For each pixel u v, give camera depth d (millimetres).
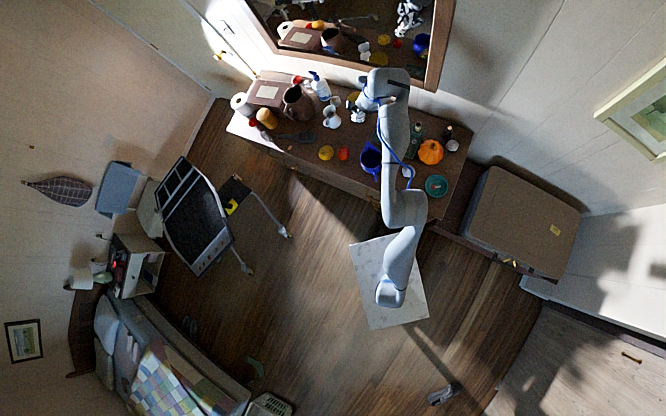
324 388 1820
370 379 1743
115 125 1560
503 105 744
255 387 1970
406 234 636
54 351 1319
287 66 1237
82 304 1631
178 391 1478
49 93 907
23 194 942
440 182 1024
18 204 913
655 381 299
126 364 1708
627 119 373
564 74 445
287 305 1988
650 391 298
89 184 1516
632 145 414
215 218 1410
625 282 584
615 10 188
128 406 1631
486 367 1524
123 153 1746
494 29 471
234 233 2192
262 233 2119
